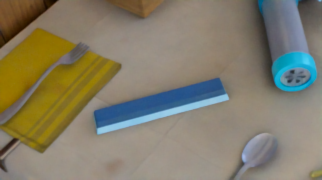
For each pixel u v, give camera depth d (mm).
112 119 812
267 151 756
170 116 823
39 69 918
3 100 883
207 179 745
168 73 879
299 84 817
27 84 899
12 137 834
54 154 803
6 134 839
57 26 986
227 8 962
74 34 967
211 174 749
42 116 851
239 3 967
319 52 869
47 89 887
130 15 982
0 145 826
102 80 884
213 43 911
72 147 808
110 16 986
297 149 758
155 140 798
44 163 795
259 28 920
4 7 999
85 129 826
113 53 924
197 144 784
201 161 765
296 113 798
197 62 887
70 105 858
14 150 817
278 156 755
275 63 803
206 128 800
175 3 988
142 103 823
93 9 1005
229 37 915
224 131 793
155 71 886
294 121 789
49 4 1086
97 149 800
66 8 1016
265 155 752
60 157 799
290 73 799
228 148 773
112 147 799
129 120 816
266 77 849
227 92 839
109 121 812
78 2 1023
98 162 785
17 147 820
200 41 917
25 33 985
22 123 847
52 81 897
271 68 860
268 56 877
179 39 927
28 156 807
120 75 890
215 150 774
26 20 1055
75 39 958
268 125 790
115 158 786
